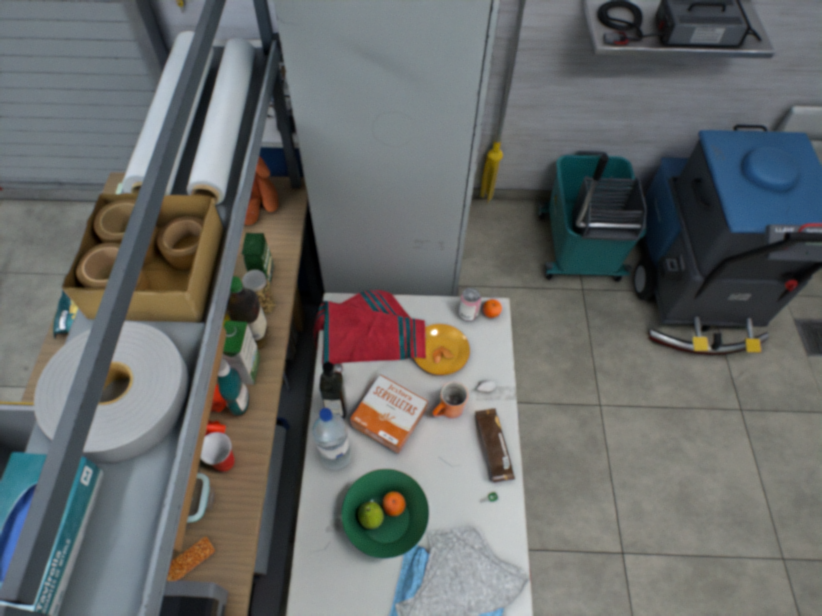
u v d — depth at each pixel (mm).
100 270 1218
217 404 1651
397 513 1644
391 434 1738
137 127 2814
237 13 2438
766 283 2440
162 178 955
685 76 2613
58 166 3043
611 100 2729
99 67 2548
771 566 2305
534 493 2448
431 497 1706
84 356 769
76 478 976
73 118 2784
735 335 2838
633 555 2324
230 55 1543
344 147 1614
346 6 1284
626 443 2559
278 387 1708
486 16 1292
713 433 2584
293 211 2051
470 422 1824
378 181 1716
